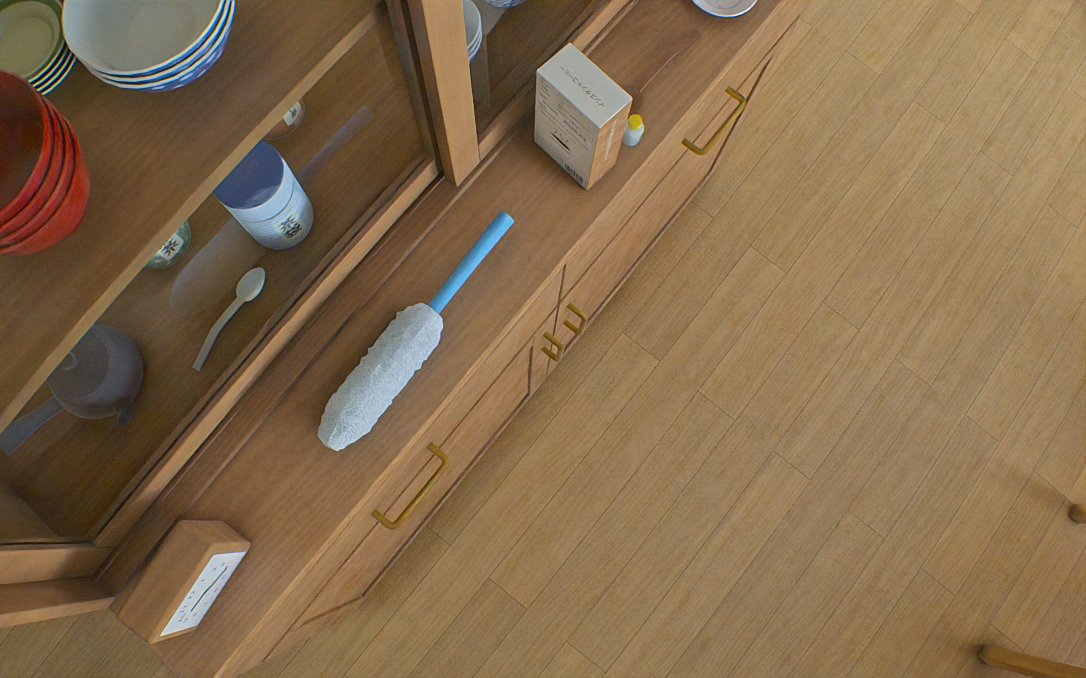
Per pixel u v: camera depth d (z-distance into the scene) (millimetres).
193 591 766
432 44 654
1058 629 1731
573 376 1841
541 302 1011
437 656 1704
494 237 908
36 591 719
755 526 1776
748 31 1017
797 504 1787
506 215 912
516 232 952
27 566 695
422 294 933
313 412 902
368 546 1213
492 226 910
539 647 1712
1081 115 2019
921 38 2054
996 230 1940
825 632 1727
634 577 1748
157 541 855
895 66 2033
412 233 936
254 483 883
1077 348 1878
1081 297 1907
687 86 997
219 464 874
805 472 1803
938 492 1797
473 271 940
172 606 742
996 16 2079
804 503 1788
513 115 937
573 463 1799
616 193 965
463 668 1700
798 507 1786
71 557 766
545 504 1779
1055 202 1961
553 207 959
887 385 1849
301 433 897
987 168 1976
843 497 1792
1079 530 1781
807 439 1819
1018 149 1991
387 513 1103
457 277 899
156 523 859
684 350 1859
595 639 1718
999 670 1711
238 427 884
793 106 1999
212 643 845
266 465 888
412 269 940
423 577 1740
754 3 1006
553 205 960
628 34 1012
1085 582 1755
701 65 1004
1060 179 1976
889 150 1979
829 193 1950
